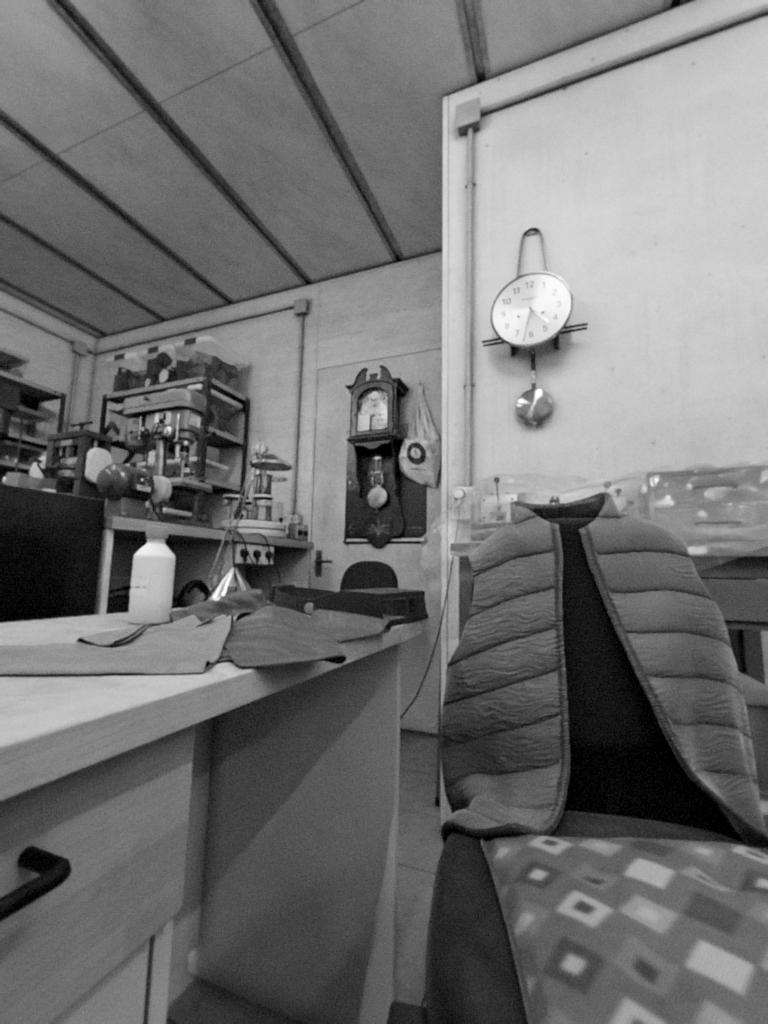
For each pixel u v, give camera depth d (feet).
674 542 2.529
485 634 2.571
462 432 5.234
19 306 10.590
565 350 4.914
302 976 2.779
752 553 2.870
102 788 0.966
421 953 3.274
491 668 2.517
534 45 5.336
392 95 5.928
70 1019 0.950
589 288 4.902
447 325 5.474
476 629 2.598
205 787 3.178
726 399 4.294
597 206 4.982
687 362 4.457
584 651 2.475
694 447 4.343
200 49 5.444
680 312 4.537
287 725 3.037
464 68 5.595
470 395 5.184
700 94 4.728
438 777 5.379
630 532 2.566
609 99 5.083
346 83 5.793
